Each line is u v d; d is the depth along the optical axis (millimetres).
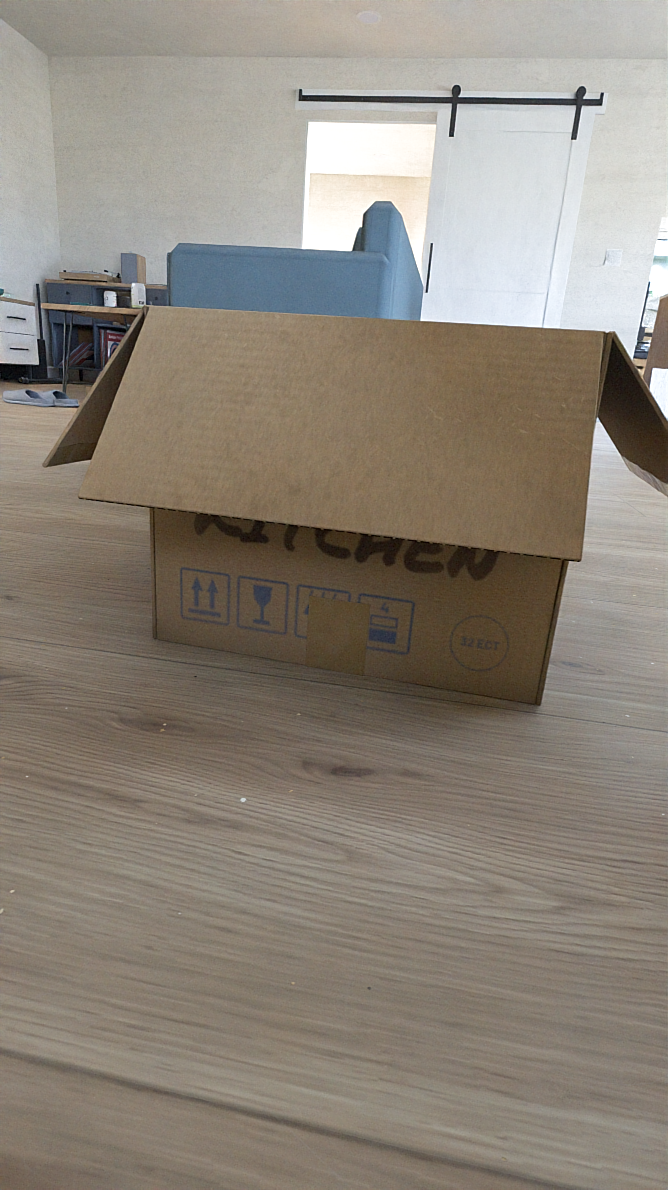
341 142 6613
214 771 379
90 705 440
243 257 2437
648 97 4596
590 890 310
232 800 355
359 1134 203
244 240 5348
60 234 5586
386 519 375
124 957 257
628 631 654
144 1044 225
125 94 5161
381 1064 224
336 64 4855
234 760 391
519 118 4716
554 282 5005
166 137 5207
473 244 5026
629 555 965
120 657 514
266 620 519
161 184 5323
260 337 437
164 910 281
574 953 275
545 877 316
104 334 5389
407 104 4841
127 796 352
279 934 273
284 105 4996
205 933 271
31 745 391
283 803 356
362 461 391
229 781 371
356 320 430
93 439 559
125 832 325
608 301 5035
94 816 335
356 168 7409
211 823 336
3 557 739
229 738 414
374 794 369
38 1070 215
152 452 417
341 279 2401
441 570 472
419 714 461
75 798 347
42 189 5306
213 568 516
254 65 4948
